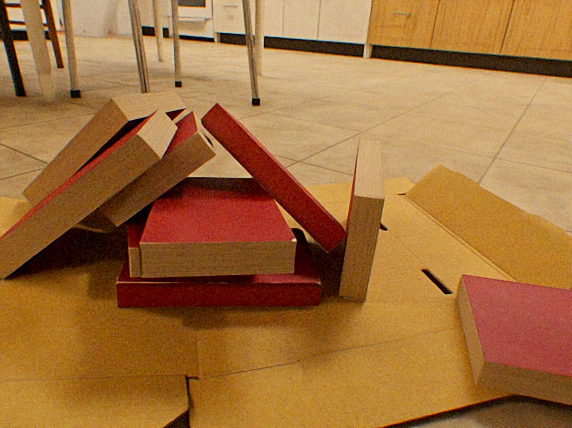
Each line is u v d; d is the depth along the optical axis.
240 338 0.331
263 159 0.375
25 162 0.683
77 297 0.339
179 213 0.322
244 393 0.281
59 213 0.319
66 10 1.078
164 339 0.319
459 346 0.330
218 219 0.316
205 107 1.159
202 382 0.288
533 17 2.399
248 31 1.134
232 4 3.533
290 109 1.193
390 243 0.479
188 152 0.342
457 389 0.291
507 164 0.807
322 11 3.100
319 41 3.277
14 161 0.684
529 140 0.995
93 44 2.993
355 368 0.306
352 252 0.359
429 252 0.462
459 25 2.628
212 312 0.358
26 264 0.362
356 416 0.269
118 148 0.302
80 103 1.125
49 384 0.258
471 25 2.590
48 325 0.304
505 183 0.706
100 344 0.299
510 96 1.650
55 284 0.347
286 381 0.293
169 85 1.478
